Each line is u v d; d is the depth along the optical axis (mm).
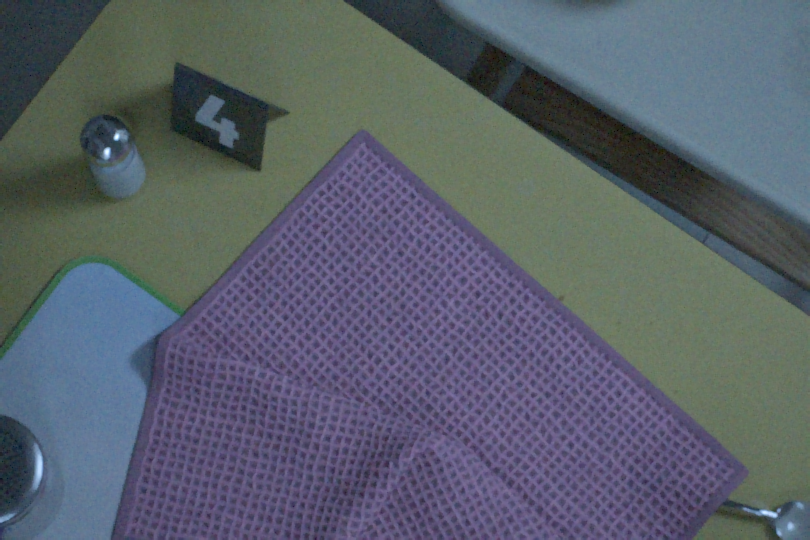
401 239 1461
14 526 1343
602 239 1465
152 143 1480
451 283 1453
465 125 1485
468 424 1428
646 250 1464
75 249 1460
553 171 1477
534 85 1978
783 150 1479
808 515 1415
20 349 1437
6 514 1314
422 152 1480
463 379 1436
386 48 1500
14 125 1482
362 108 1488
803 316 1453
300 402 1415
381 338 1443
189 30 1502
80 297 1447
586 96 1486
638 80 1492
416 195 1470
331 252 1459
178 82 1430
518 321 1447
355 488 1397
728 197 1952
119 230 1463
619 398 1434
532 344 1443
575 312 1452
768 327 1450
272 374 1419
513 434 1427
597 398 1434
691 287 1457
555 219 1469
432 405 1431
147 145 1479
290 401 1416
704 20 1504
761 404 1437
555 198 1472
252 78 1493
